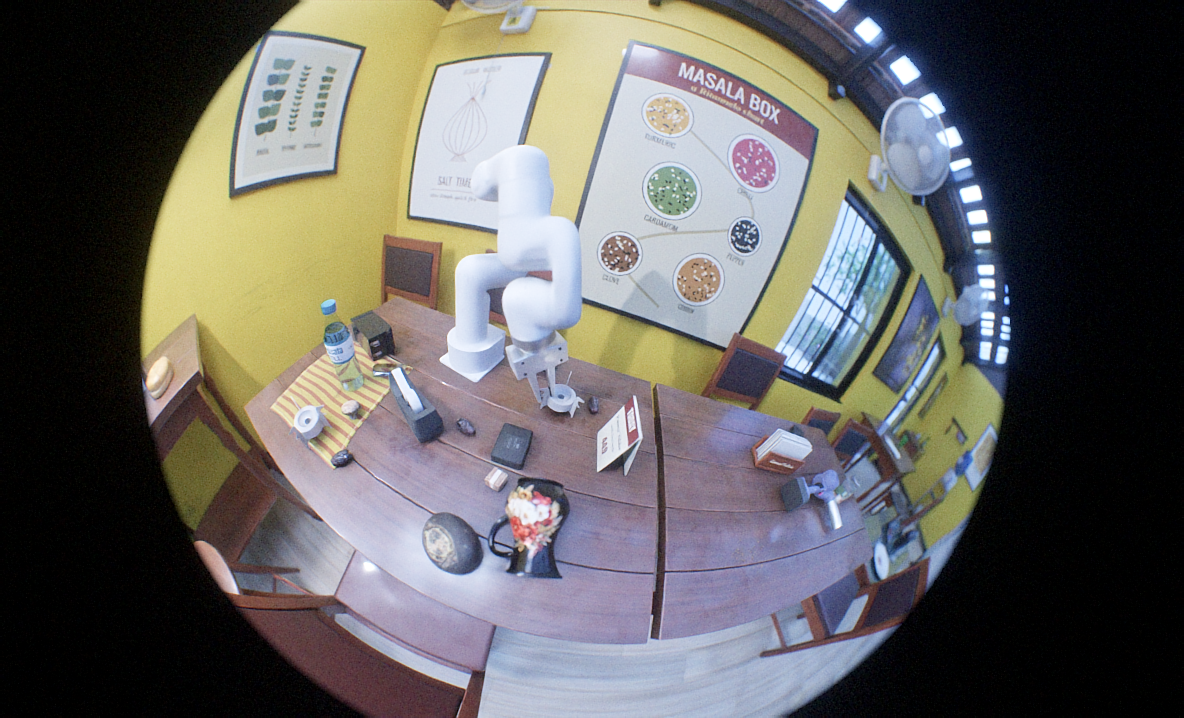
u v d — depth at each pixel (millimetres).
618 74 614
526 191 294
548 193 320
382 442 343
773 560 262
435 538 213
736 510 384
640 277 1072
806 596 148
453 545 208
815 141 505
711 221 876
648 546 313
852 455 881
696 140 713
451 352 538
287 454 207
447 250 1198
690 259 981
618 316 1212
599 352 1339
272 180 280
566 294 334
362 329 472
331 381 387
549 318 352
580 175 911
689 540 325
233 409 274
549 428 500
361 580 224
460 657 162
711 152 724
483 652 194
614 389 661
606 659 357
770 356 1014
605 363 1368
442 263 1243
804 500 334
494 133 833
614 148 808
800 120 482
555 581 242
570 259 321
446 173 957
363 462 293
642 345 1266
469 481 352
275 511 313
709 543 318
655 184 855
